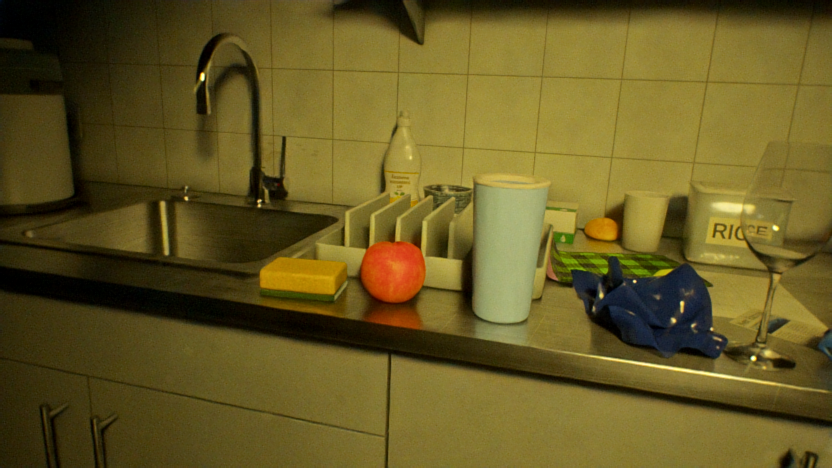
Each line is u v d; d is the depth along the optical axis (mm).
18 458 953
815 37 995
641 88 1089
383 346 667
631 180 1132
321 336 687
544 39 1117
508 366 629
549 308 730
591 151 1140
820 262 999
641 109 1098
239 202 1298
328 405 756
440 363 696
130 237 1231
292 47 1264
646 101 1092
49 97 1123
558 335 648
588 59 1103
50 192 1148
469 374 689
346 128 1272
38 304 860
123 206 1212
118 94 1417
